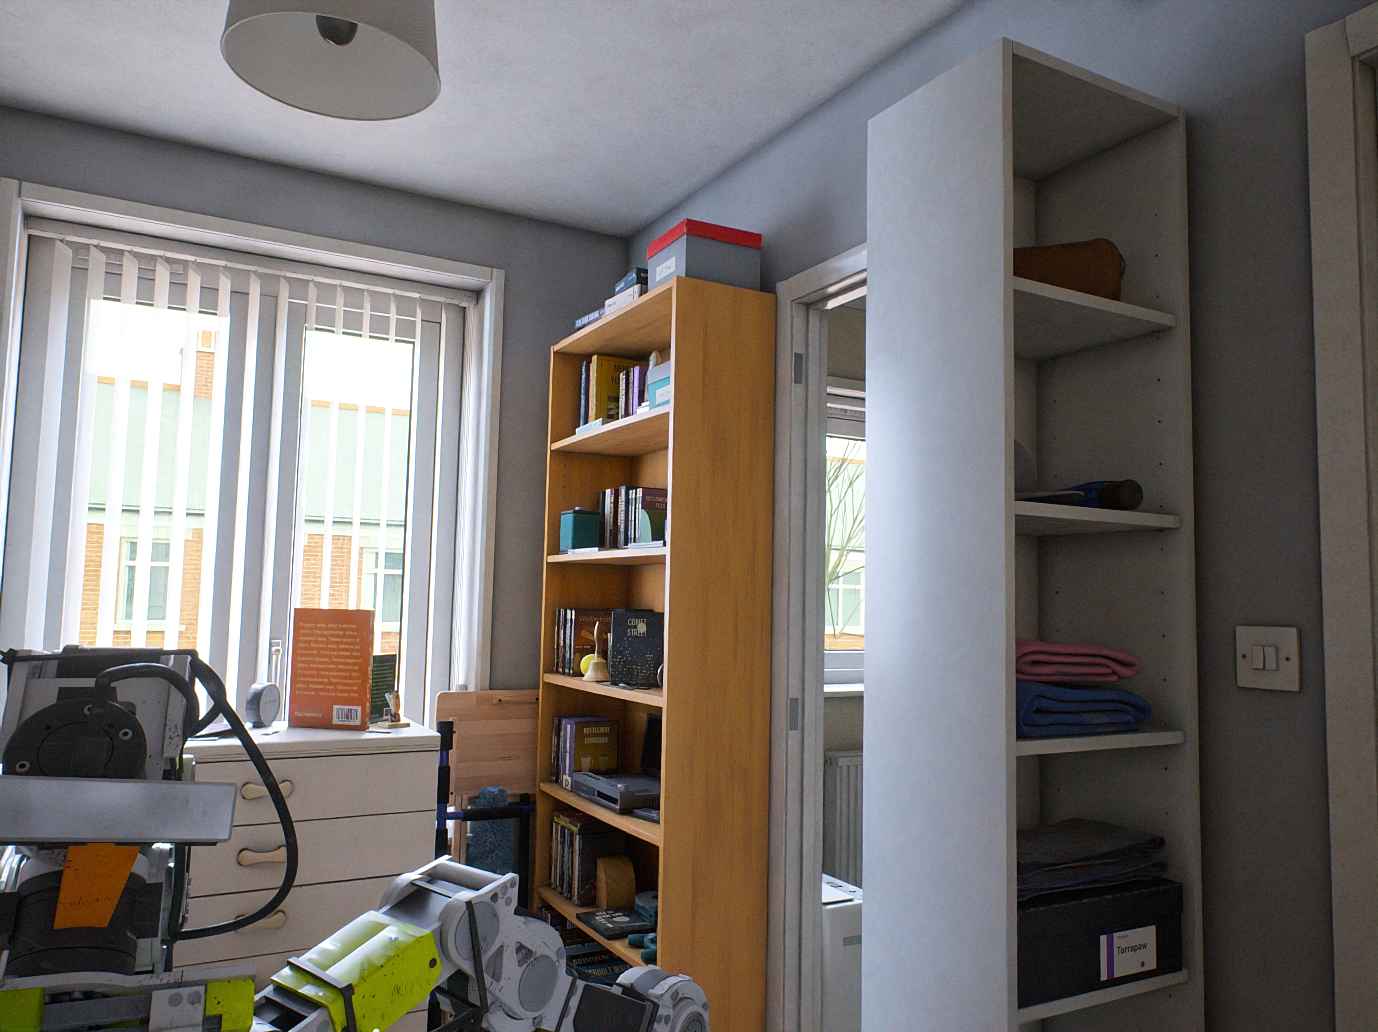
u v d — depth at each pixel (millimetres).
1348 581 1290
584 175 2838
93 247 2666
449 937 647
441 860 732
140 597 2687
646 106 2434
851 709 3652
